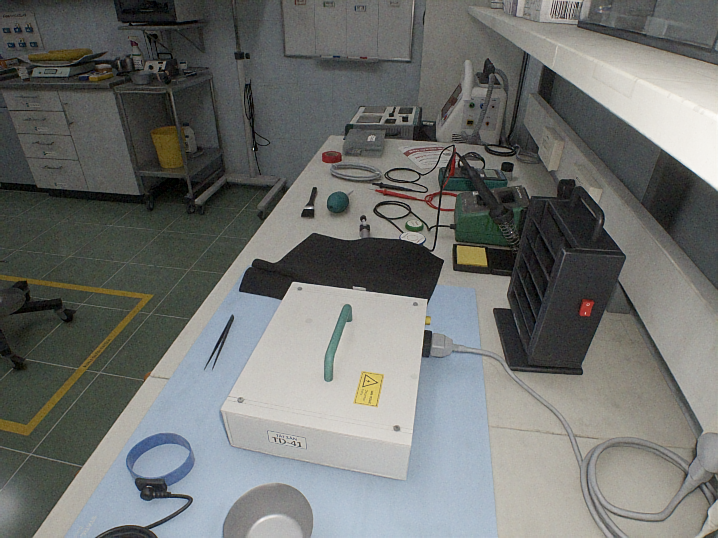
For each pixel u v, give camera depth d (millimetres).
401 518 443
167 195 3285
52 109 2768
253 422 465
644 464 496
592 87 234
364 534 428
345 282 795
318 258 871
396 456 448
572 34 396
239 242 2697
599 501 444
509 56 1848
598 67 227
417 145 1467
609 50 280
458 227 906
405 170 1300
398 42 2719
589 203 528
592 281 509
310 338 564
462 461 499
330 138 1562
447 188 1169
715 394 407
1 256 2515
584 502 458
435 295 772
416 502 457
